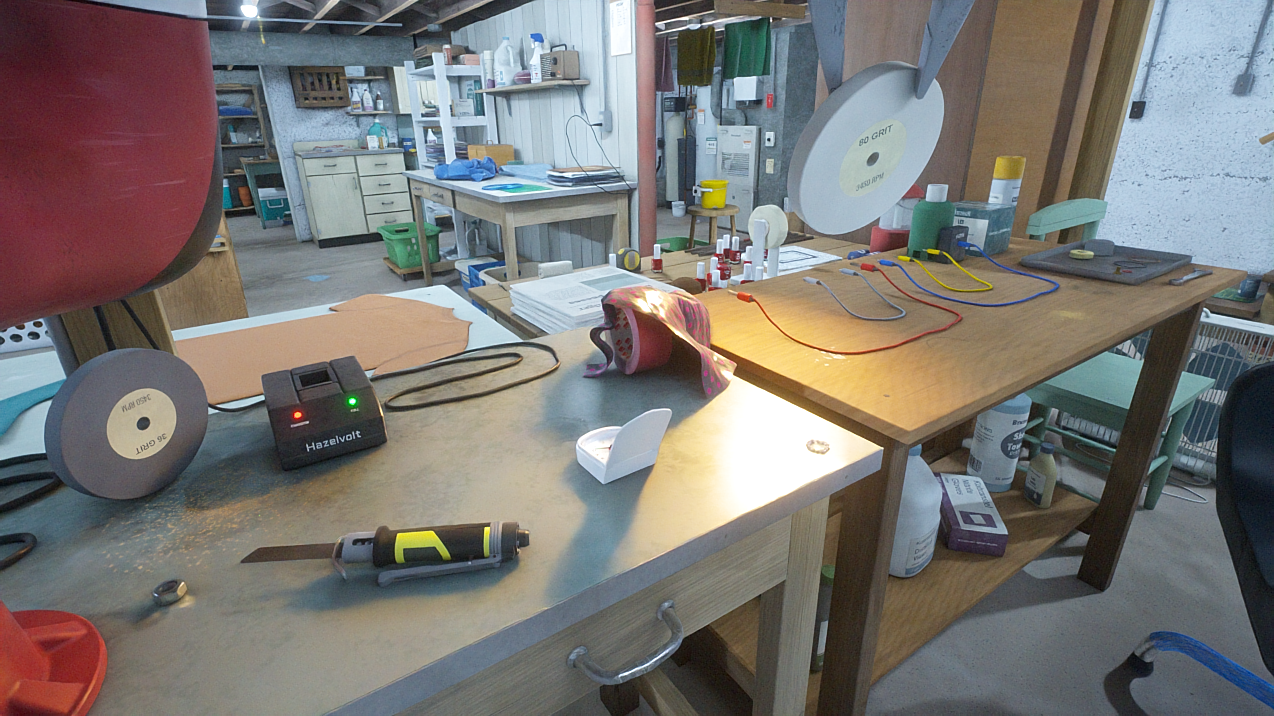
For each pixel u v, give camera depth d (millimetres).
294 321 1317
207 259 3596
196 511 592
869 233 2003
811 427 712
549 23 3547
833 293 1210
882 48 1827
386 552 498
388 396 823
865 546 844
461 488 616
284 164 6093
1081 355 911
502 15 4048
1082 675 1357
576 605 479
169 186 367
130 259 358
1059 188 2033
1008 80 1688
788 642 748
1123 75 1806
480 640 438
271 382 715
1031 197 1949
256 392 980
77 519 586
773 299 1184
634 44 2910
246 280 4937
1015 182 1531
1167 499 1936
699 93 6502
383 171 6084
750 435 698
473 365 916
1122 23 1783
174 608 475
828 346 947
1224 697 1298
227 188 8019
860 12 1862
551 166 3858
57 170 311
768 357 913
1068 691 1322
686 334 814
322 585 493
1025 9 1633
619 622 547
